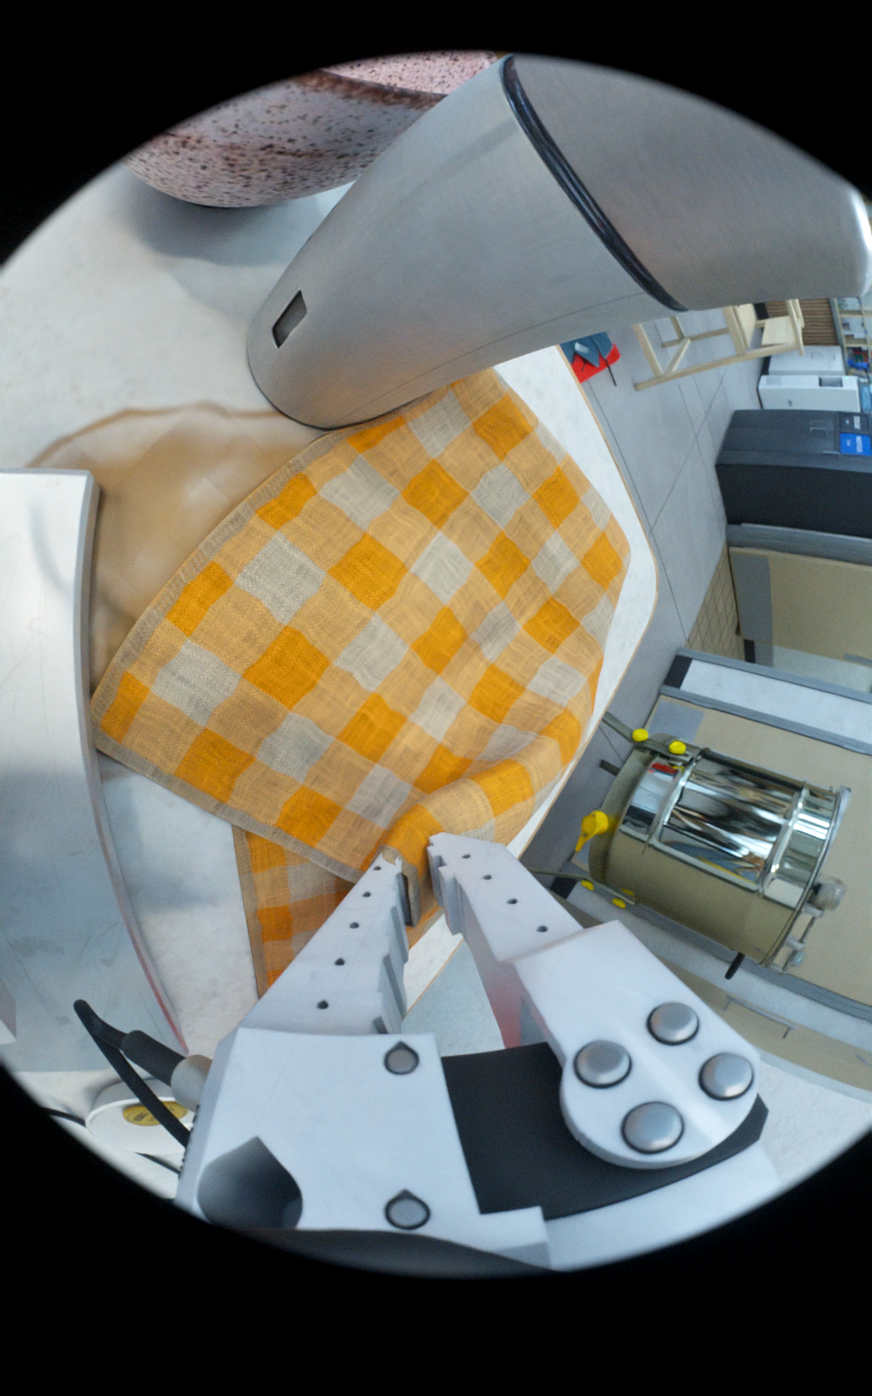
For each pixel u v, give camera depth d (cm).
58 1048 5.5
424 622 13.4
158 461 8.0
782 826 79.9
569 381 16.7
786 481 191.3
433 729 15.0
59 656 6.3
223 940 11.5
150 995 8.1
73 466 6.6
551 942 6.1
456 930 8.8
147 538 8.4
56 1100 5.5
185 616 8.8
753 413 221.8
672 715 201.3
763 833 81.6
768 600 261.8
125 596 8.3
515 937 6.4
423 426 12.1
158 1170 8.3
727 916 81.1
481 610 15.0
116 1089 7.5
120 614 8.3
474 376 11.6
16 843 5.7
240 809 11.2
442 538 13.6
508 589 15.5
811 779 143.4
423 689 14.4
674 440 176.8
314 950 6.2
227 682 10.0
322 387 8.0
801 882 70.0
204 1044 11.1
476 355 6.2
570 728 15.2
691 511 201.5
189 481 8.7
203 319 7.5
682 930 140.6
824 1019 84.9
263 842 12.0
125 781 9.0
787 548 220.9
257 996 12.7
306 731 12.0
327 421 9.9
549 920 6.7
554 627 17.2
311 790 12.6
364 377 7.3
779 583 242.5
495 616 15.6
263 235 7.3
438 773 15.1
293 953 13.4
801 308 241.0
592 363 122.4
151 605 8.3
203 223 6.1
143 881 9.5
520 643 16.8
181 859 10.3
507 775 12.8
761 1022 74.8
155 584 8.8
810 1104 24.1
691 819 94.3
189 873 10.5
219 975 11.5
